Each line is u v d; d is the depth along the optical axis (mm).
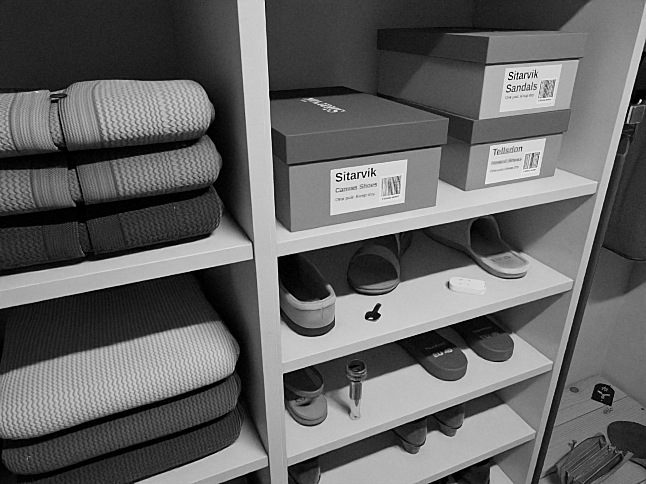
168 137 469
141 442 602
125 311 708
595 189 789
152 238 498
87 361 585
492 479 1122
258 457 666
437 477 933
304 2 832
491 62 664
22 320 694
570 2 774
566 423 1538
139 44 757
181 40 713
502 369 922
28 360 591
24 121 419
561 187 763
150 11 746
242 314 658
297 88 886
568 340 969
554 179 797
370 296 817
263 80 502
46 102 449
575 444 1465
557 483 1346
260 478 761
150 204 505
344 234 624
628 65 708
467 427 1028
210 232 556
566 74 738
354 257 862
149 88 475
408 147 631
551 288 845
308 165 588
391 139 616
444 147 773
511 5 881
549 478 1360
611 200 831
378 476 922
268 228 526
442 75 749
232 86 493
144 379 575
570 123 813
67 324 676
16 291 451
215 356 609
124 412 597
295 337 717
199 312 682
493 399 1101
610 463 1339
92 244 475
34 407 533
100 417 565
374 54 921
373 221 646
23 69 710
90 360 586
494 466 1154
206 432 649
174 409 610
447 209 683
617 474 1371
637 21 686
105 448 580
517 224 963
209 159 495
